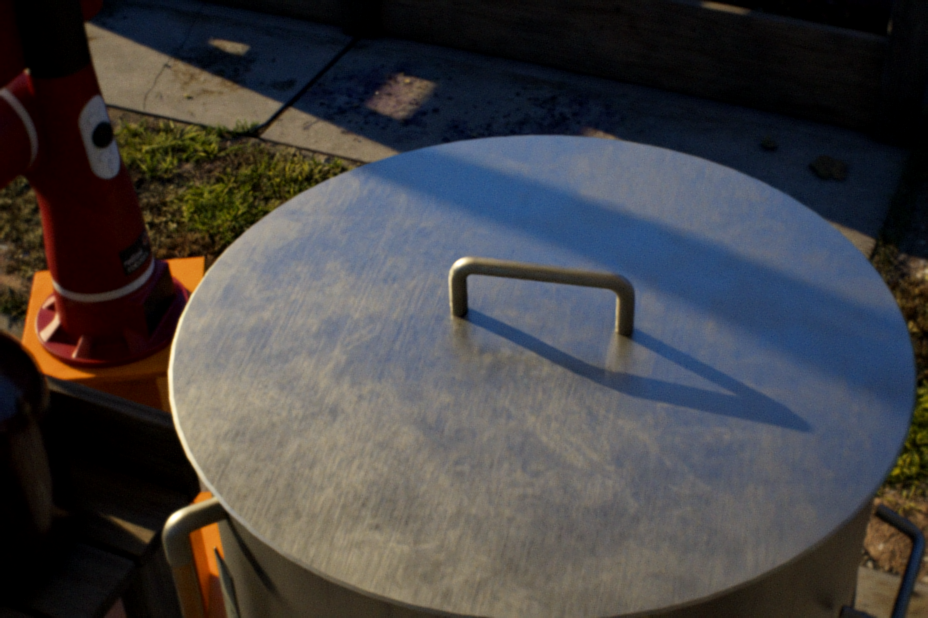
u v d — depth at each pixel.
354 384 0.963
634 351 0.972
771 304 1.012
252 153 3.400
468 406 0.940
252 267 1.071
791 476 0.891
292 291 1.044
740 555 0.847
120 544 1.692
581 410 0.933
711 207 1.104
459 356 0.975
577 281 0.965
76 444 1.795
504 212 1.103
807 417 0.928
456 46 3.743
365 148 3.412
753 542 0.854
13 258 3.141
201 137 3.493
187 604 2.332
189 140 3.469
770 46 3.368
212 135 3.496
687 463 0.899
